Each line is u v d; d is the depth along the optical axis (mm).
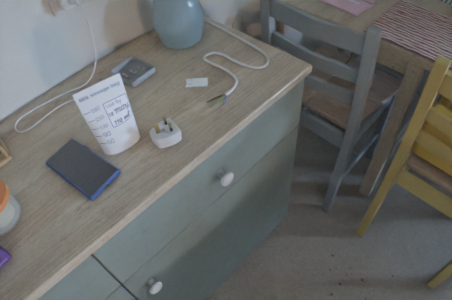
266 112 740
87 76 803
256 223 1083
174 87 747
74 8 730
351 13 1029
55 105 742
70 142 648
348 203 1424
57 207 563
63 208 561
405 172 998
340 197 1446
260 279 1242
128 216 548
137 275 690
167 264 766
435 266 1204
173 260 778
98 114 569
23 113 735
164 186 582
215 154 672
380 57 1000
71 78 805
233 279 1250
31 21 671
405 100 1007
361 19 1007
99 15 788
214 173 709
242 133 709
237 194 852
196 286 985
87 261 541
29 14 660
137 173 600
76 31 765
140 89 752
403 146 910
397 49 899
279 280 1234
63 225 539
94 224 537
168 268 781
